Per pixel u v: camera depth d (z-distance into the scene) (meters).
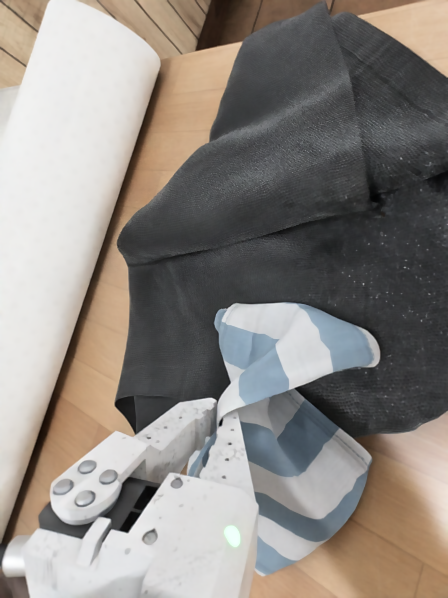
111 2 1.146
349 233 0.246
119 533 0.114
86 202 0.357
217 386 0.262
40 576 0.110
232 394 0.186
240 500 0.126
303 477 0.208
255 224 0.251
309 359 0.186
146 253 0.294
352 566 0.211
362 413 0.203
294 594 0.224
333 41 0.281
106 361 0.358
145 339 0.324
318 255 0.244
